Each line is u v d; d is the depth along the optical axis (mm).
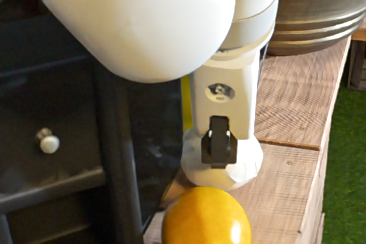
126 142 449
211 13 296
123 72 294
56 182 446
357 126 2497
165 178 649
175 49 295
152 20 268
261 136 733
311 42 892
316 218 1192
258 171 674
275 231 594
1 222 430
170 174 656
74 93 430
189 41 297
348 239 1904
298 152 712
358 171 2238
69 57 415
